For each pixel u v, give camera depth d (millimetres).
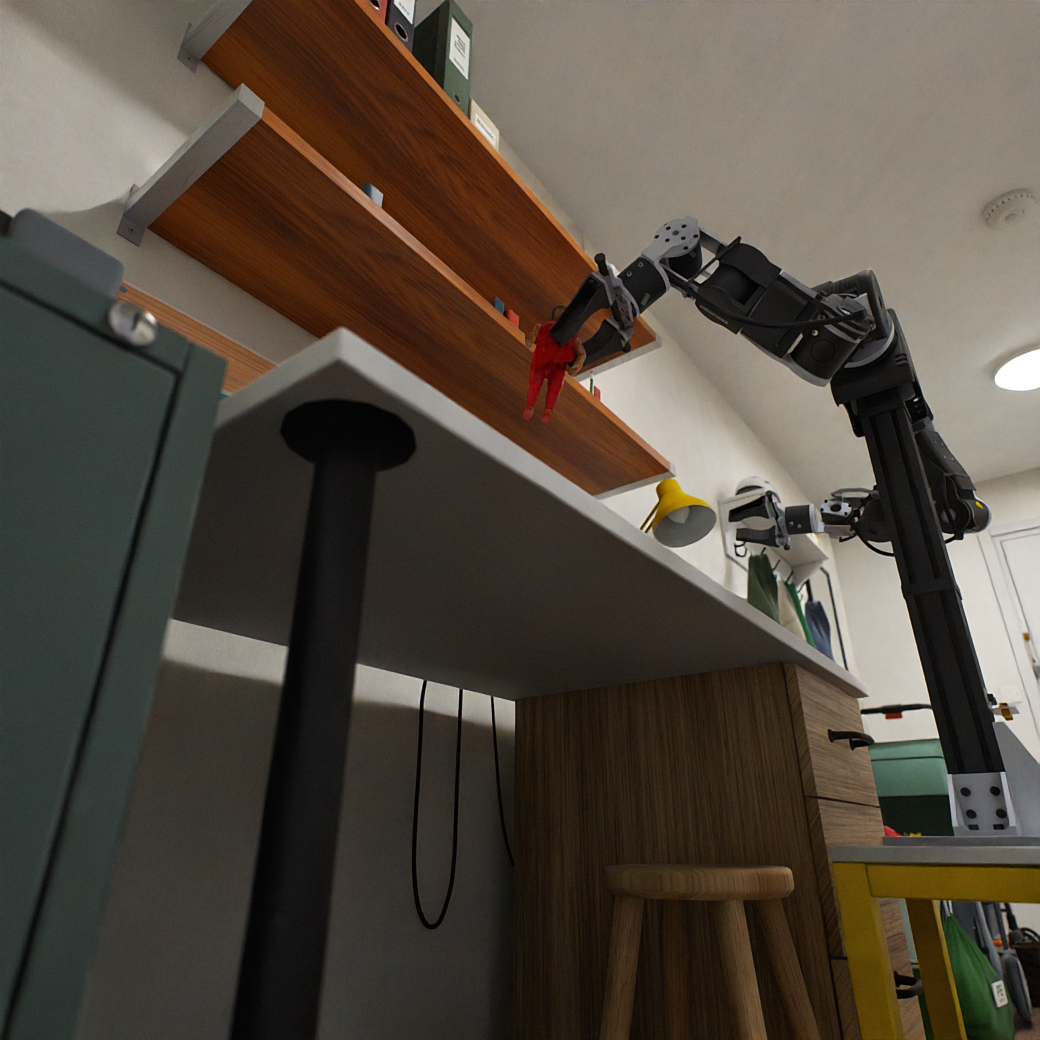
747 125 2049
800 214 2339
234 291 1125
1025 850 662
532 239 1544
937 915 955
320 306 1168
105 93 1030
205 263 1082
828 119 2030
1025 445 3692
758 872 788
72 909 254
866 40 1829
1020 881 658
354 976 981
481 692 1270
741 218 2355
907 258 2513
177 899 824
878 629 4125
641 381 2491
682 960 914
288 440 467
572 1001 1064
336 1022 942
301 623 396
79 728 271
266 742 966
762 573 2676
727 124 2046
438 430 463
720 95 1967
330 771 367
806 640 2849
